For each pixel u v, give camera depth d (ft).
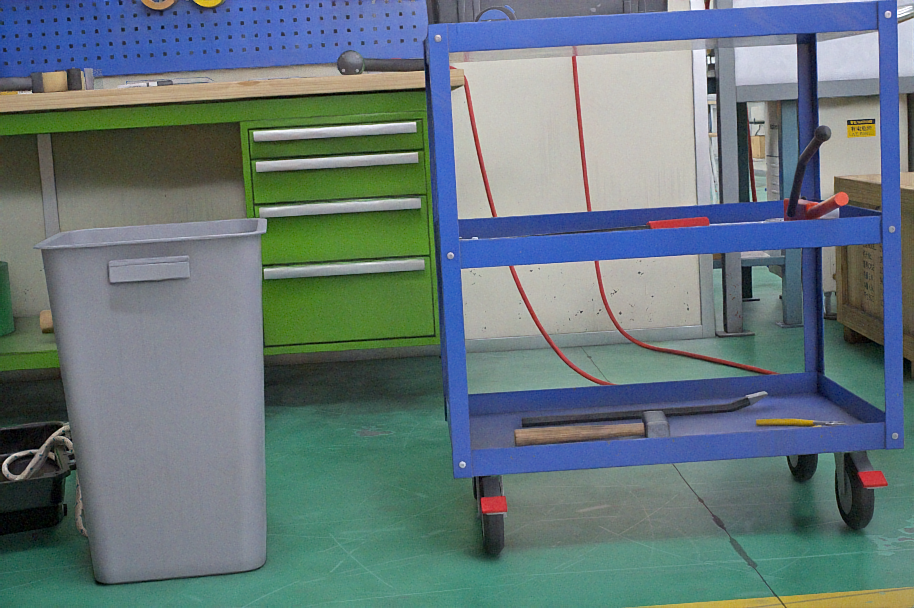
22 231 13.452
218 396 7.197
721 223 8.330
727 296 13.849
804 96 8.493
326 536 7.968
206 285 7.088
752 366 12.046
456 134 13.502
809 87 8.487
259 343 7.263
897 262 7.155
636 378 12.038
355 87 10.954
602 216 8.524
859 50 13.712
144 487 7.231
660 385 8.675
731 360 12.613
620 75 13.493
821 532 7.520
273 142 11.097
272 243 11.200
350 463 9.632
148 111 11.025
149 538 7.283
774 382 8.702
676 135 13.589
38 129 11.008
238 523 7.331
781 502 8.120
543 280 13.720
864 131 14.235
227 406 7.213
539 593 6.829
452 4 7.541
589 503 8.330
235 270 7.095
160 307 7.077
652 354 13.141
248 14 13.157
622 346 13.669
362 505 8.567
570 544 7.569
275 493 8.958
